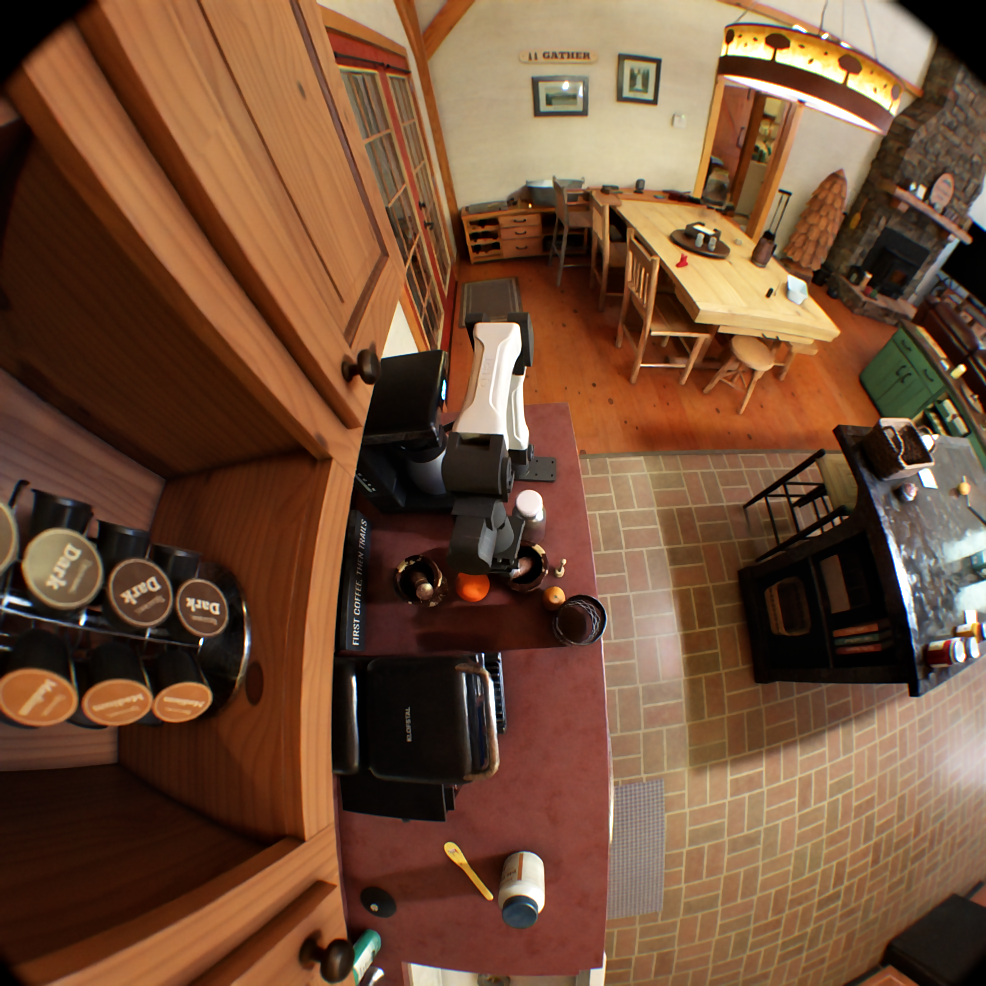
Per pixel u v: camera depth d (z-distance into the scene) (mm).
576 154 1999
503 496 401
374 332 338
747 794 1063
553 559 741
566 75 1297
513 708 630
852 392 1837
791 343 1519
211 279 131
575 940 389
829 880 692
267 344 193
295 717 205
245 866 116
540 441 865
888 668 561
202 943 55
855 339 2084
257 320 178
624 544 1650
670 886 939
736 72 448
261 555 262
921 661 449
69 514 114
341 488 305
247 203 124
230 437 271
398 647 706
